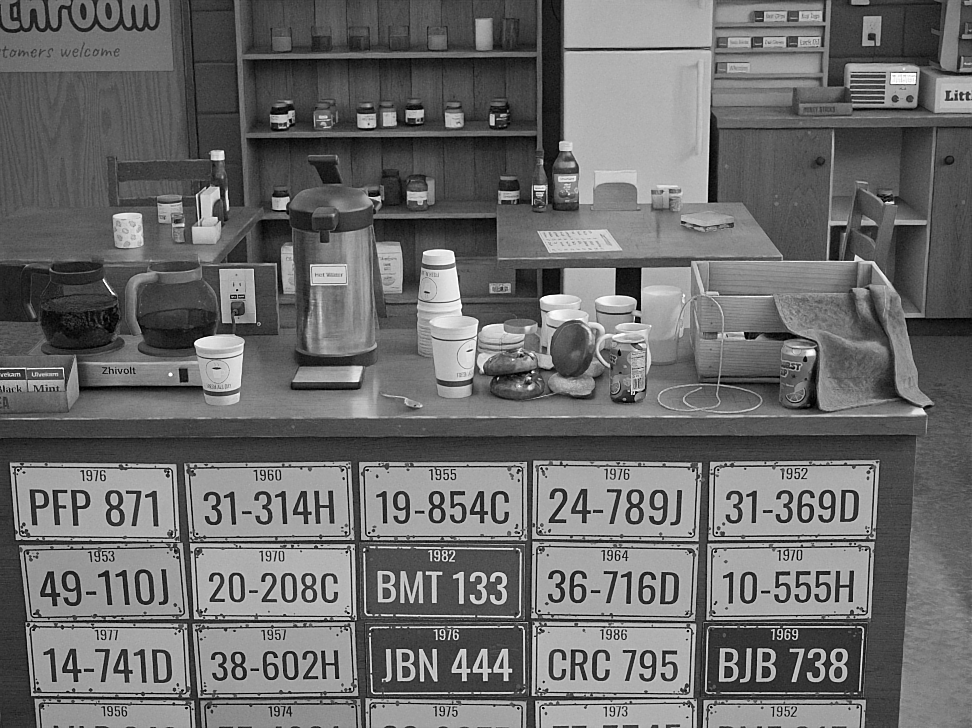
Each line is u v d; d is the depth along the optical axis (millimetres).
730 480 3034
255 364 3313
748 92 6566
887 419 2967
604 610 3109
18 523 3085
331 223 3120
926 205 6398
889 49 6723
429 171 6879
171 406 3056
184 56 6806
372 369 3271
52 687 3175
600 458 3030
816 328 3071
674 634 3120
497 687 3157
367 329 3275
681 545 3070
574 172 5120
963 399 5782
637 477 3036
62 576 3112
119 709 3185
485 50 6526
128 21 6824
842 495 3037
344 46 6735
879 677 3138
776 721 3165
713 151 6472
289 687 3165
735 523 3056
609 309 3356
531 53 6459
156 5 6804
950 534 4612
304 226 3191
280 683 3164
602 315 3371
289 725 3187
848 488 3033
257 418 2991
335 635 3134
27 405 3019
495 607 3112
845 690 3144
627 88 6147
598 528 3064
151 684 3169
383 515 3066
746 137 6289
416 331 3539
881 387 3069
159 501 3067
